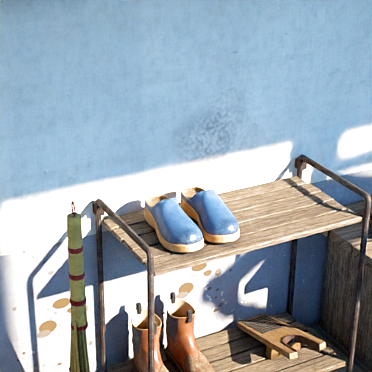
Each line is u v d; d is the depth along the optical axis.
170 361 2.660
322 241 2.920
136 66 2.325
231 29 2.422
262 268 2.834
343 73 2.680
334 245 2.850
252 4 2.424
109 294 2.575
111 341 2.648
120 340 2.663
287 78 2.583
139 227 2.399
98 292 2.534
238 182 2.645
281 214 2.478
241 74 2.497
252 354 2.712
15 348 2.490
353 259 2.772
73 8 2.179
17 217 2.329
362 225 2.484
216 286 2.767
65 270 2.468
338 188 2.860
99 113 2.326
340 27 2.605
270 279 2.871
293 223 2.429
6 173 2.264
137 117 2.387
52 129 2.279
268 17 2.466
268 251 2.818
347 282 2.826
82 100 2.288
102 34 2.243
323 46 2.602
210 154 2.554
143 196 2.498
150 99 2.385
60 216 2.391
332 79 2.668
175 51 2.364
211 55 2.424
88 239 2.465
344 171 2.843
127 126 2.383
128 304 2.624
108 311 2.598
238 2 2.400
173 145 2.479
